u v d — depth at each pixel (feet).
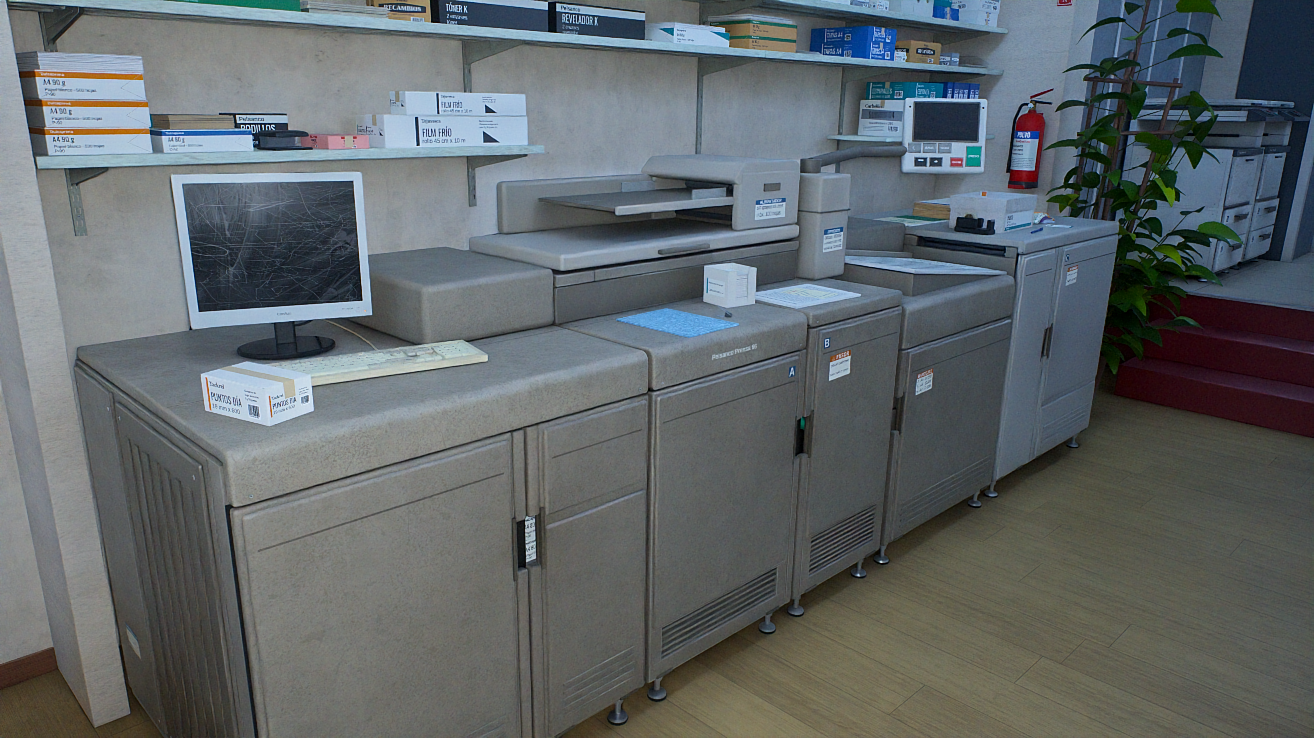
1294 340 16.389
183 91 8.116
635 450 7.060
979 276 11.036
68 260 7.773
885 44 13.662
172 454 5.391
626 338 7.337
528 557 6.802
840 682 8.379
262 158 7.605
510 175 10.745
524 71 10.574
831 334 8.638
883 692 8.246
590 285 7.904
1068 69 14.604
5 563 7.927
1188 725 7.869
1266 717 7.990
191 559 5.517
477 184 10.454
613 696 7.511
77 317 7.912
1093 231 12.779
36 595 8.152
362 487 5.441
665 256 8.656
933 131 10.970
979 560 10.693
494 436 6.115
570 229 9.112
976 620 9.434
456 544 6.029
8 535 7.898
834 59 12.759
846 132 15.278
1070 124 16.175
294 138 8.078
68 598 7.288
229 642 5.386
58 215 7.652
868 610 9.589
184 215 6.205
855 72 14.688
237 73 8.399
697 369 7.408
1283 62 20.623
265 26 8.059
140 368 6.312
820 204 9.676
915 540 11.163
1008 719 7.908
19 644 8.140
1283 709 8.102
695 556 7.887
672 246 8.475
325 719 5.606
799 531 9.031
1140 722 7.898
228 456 4.878
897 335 9.515
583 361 6.662
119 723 7.673
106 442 6.508
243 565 5.047
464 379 6.183
